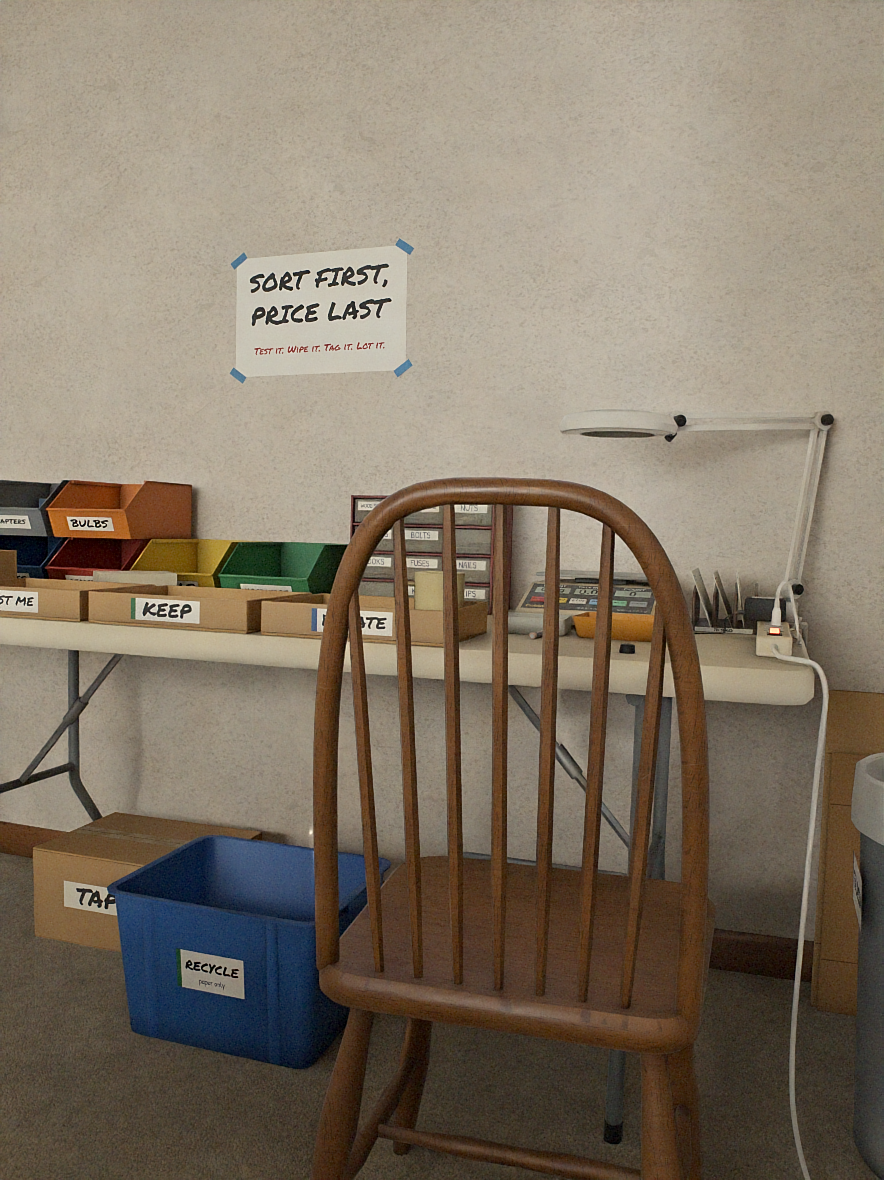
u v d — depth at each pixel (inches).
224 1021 65.59
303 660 58.31
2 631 65.24
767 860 80.08
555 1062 66.34
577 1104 61.24
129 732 98.83
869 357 75.44
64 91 97.03
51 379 99.37
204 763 96.27
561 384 83.12
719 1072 65.27
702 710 34.40
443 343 86.16
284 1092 61.85
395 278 87.12
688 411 80.00
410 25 85.37
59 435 99.44
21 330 100.23
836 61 74.78
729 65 77.29
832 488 76.88
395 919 45.25
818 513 77.32
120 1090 61.26
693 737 34.49
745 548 79.23
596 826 36.00
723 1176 54.31
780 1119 59.98
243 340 92.18
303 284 89.93
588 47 80.68
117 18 94.65
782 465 77.96
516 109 82.89
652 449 81.08
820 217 75.91
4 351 101.06
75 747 90.42
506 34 82.76
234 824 95.62
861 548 76.47
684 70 78.40
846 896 74.44
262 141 90.48
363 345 88.44
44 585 75.50
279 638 58.99
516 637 62.57
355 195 87.91
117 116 95.24
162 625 62.31
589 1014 36.85
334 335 89.26
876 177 74.45
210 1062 65.09
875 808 52.77
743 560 79.34
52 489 98.48
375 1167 54.65
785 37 75.83
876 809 52.69
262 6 89.70
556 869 52.63
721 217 78.25
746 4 76.57
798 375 77.17
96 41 95.55
